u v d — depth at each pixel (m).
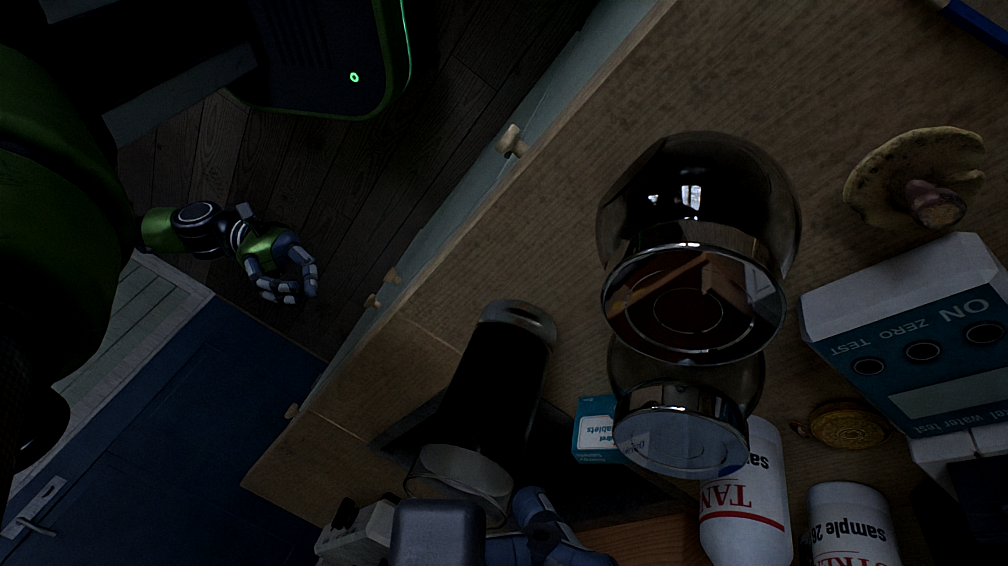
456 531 0.098
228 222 0.758
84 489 1.747
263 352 2.294
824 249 0.282
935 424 0.293
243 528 1.941
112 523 1.742
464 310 0.417
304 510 1.016
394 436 0.629
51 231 0.134
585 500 0.655
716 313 0.216
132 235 0.179
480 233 0.352
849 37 0.212
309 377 2.351
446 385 0.509
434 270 0.394
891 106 0.225
